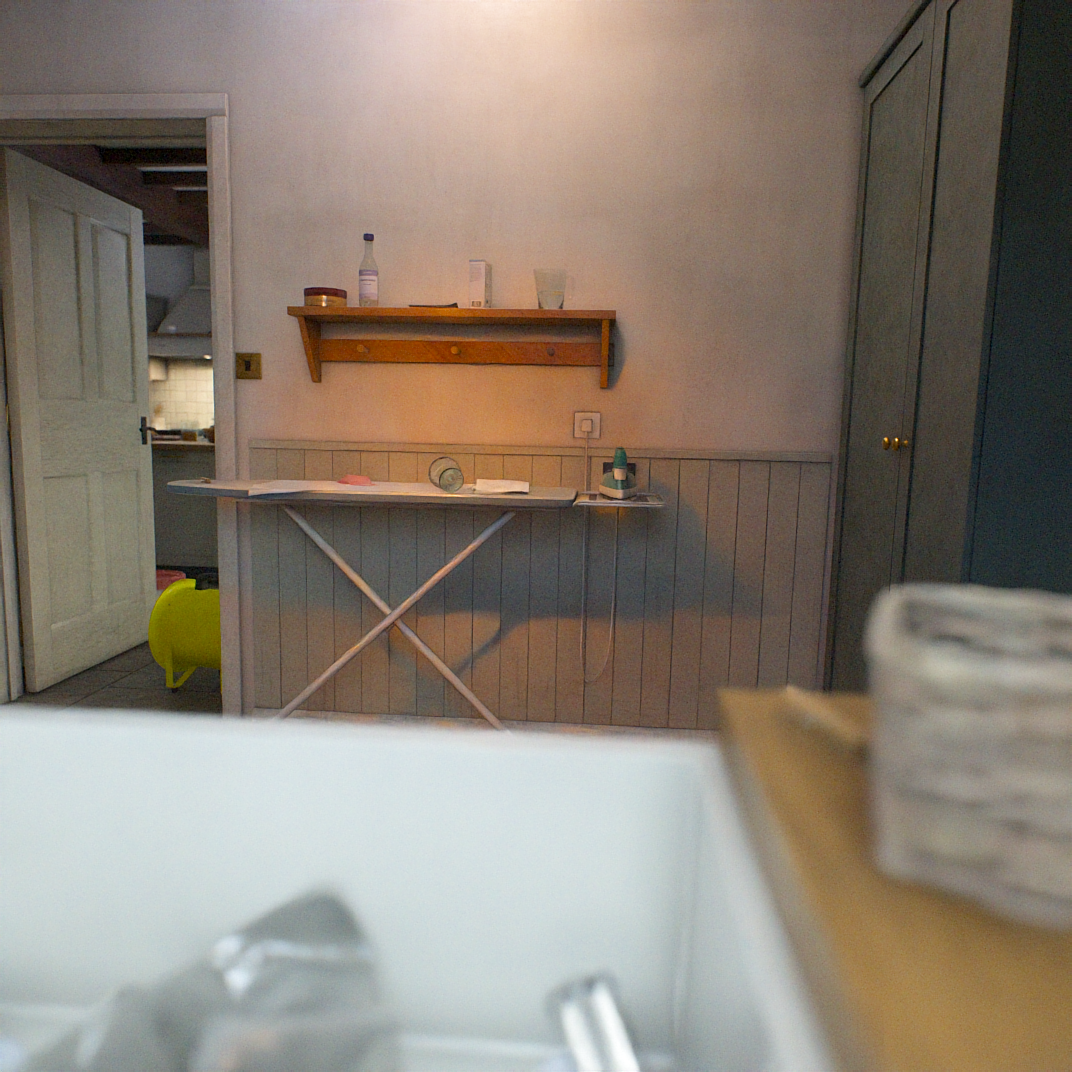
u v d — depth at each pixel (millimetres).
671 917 547
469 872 555
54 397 3298
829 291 2598
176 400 7926
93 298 3512
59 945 585
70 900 581
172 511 5375
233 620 2871
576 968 557
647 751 542
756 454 2669
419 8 2586
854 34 2498
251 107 2665
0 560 3084
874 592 2280
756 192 2578
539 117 2600
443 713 2872
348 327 2731
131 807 569
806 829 352
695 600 2751
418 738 556
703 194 2591
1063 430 1668
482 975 562
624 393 2688
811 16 2501
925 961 266
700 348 2651
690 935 524
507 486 2403
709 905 453
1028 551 1703
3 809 577
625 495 2327
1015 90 1595
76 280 3412
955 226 1823
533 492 2406
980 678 285
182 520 5378
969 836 298
